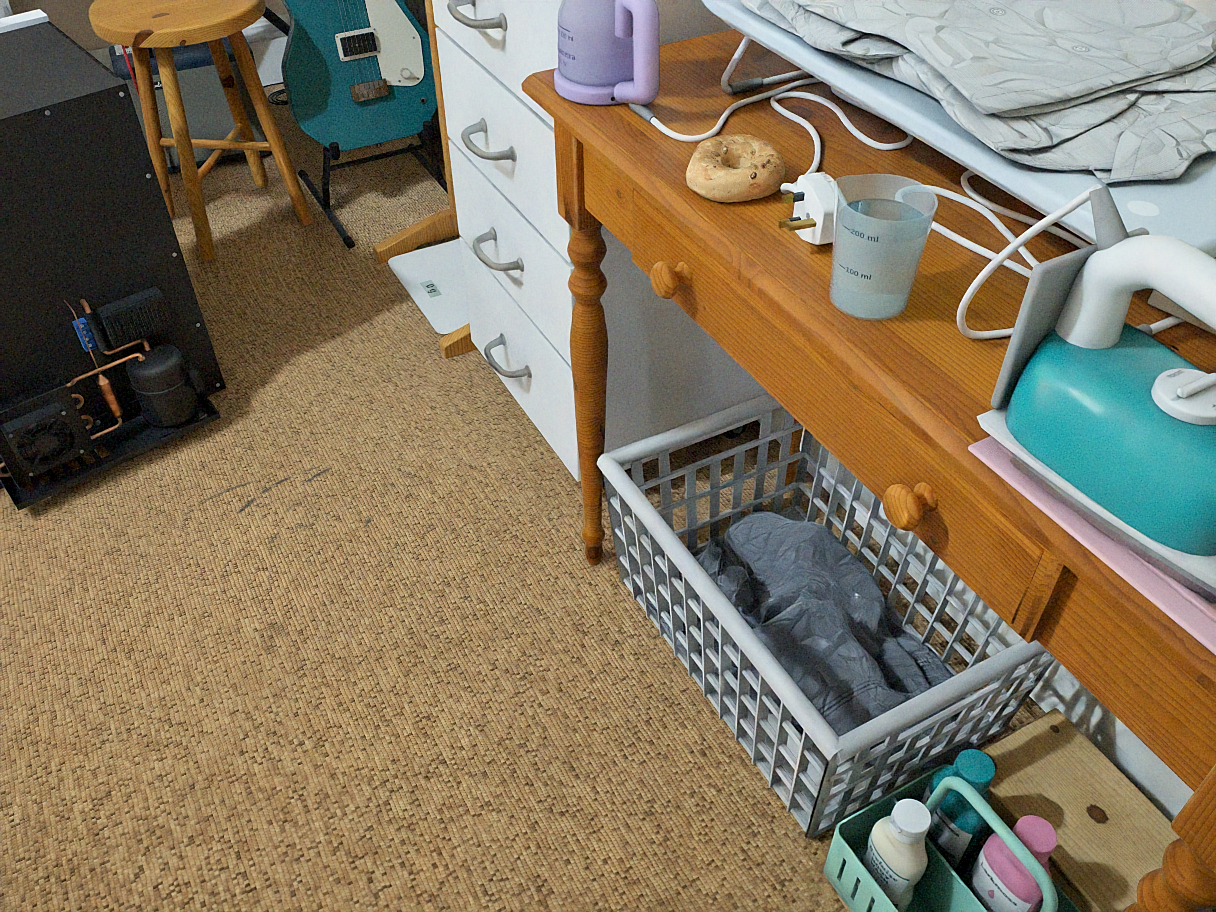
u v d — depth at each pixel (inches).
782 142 37.89
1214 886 25.09
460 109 58.84
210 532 63.64
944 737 51.44
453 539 63.19
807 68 33.60
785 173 36.18
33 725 53.67
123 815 50.02
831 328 29.67
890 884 44.17
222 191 94.54
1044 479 24.24
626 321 56.26
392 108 87.86
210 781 51.36
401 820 49.87
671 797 50.73
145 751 52.58
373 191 94.40
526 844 48.98
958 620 58.32
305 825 49.67
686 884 47.55
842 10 32.00
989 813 39.85
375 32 84.61
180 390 66.88
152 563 61.81
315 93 84.51
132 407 69.13
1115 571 22.83
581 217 44.87
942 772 44.56
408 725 53.71
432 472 67.48
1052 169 27.26
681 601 57.11
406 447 69.24
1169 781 47.85
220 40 83.19
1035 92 28.97
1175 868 25.72
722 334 35.91
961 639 57.63
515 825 49.68
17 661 56.62
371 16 84.02
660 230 37.39
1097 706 50.52
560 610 59.19
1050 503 24.21
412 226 85.78
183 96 92.26
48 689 55.30
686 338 59.36
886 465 29.90
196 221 82.85
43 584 60.62
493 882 47.64
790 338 32.16
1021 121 28.70
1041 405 23.95
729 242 33.04
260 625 58.43
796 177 35.97
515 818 49.94
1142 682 24.86
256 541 63.09
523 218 55.90
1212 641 21.30
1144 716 25.17
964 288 30.98
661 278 36.03
